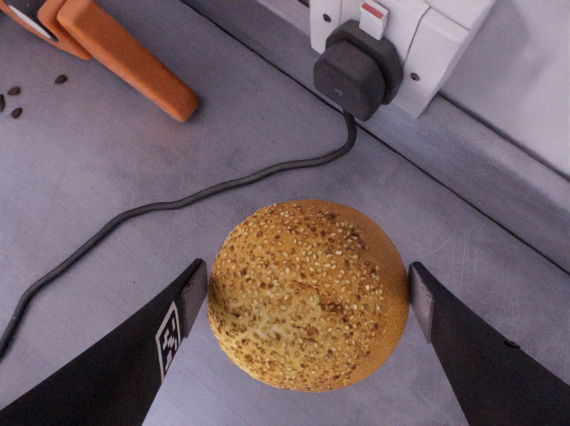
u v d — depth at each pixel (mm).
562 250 322
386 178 374
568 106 229
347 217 151
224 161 386
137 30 415
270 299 140
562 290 348
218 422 348
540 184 275
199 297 154
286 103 392
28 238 386
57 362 365
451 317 118
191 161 388
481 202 347
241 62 402
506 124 278
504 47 224
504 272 353
